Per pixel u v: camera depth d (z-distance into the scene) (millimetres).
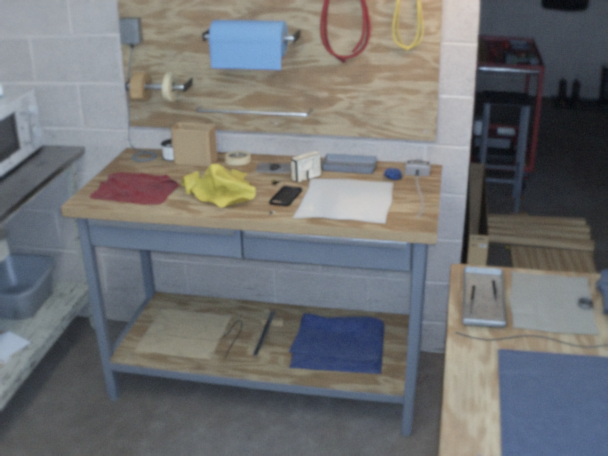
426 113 2827
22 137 2985
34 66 3066
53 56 3028
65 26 2959
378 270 3200
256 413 2981
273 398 3065
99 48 2977
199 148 2895
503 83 6856
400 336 3070
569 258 4020
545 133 5910
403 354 2959
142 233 2644
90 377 3184
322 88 2858
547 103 6634
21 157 2991
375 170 2876
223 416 2964
